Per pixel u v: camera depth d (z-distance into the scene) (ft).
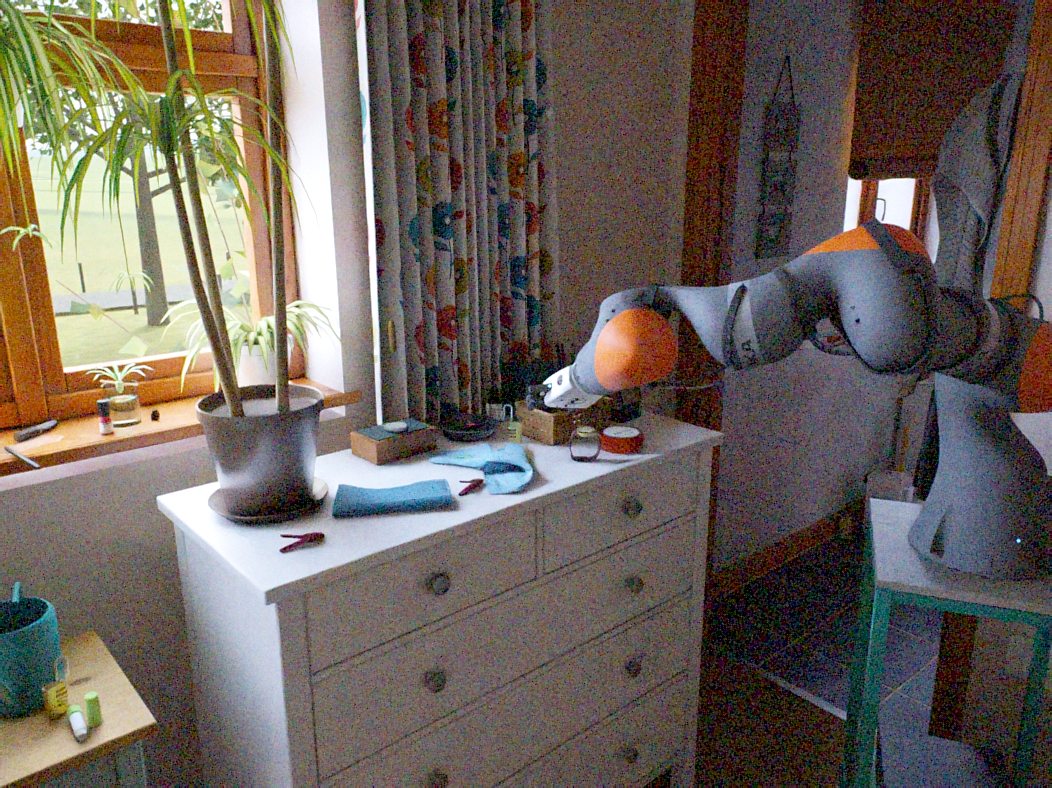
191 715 5.862
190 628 5.178
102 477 5.149
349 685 4.393
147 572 5.451
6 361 5.284
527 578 5.125
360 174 5.872
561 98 6.933
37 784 3.794
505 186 6.322
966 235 7.180
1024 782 6.024
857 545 11.351
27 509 4.916
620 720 6.071
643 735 6.305
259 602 4.187
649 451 5.741
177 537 5.049
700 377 4.649
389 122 5.581
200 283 4.302
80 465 5.200
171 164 4.092
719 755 7.370
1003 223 5.848
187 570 5.035
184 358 5.995
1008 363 4.368
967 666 6.590
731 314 4.134
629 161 7.607
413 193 5.796
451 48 5.846
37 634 4.135
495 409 6.320
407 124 5.690
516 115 6.305
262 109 5.951
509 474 5.240
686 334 8.120
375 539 4.420
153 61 5.435
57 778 3.940
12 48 4.169
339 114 5.682
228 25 5.793
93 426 5.371
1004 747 6.554
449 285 6.159
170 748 5.810
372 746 4.580
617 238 7.706
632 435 5.716
